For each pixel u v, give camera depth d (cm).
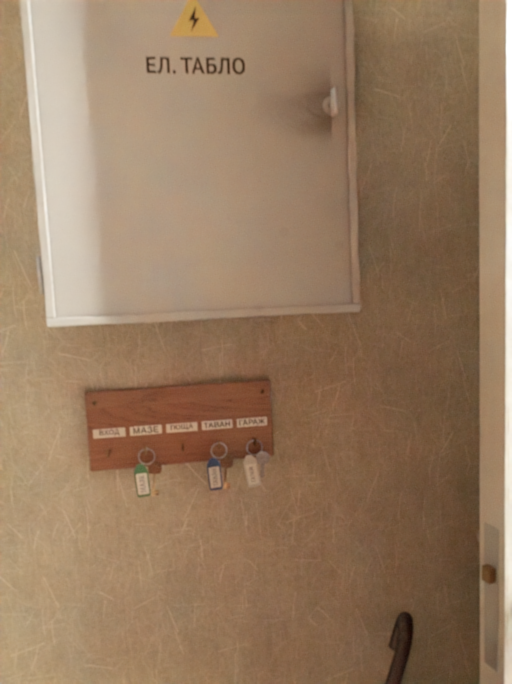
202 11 68.5
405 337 88.8
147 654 87.9
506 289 59.6
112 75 67.8
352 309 74.6
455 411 91.4
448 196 87.5
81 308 70.0
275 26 70.0
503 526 62.5
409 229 87.1
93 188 68.8
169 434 83.2
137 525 85.6
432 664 95.4
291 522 89.1
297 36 70.5
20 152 77.9
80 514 84.1
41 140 67.4
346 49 71.1
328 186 73.0
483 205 61.5
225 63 69.6
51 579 84.5
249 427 84.9
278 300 73.5
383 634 93.5
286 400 87.0
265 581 89.5
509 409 61.1
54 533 83.9
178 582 87.4
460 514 93.4
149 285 71.0
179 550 86.9
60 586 84.8
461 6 84.8
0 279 79.2
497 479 62.8
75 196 68.6
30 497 82.8
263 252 72.6
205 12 68.6
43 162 67.7
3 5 75.7
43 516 83.4
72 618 85.6
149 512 85.6
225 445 83.0
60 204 68.4
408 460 91.0
